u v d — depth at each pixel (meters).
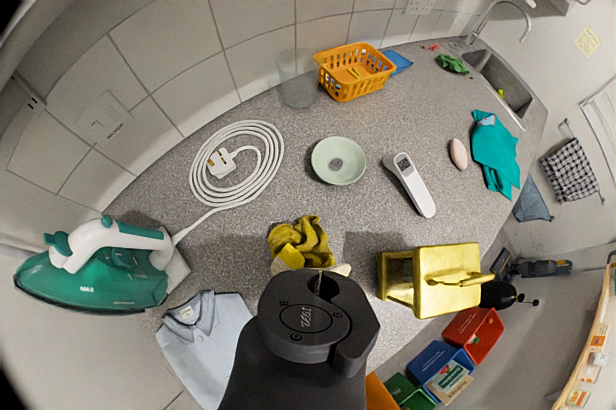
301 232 0.340
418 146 0.429
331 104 0.440
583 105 0.382
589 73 0.260
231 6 0.208
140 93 0.225
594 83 0.260
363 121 0.434
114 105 0.193
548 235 0.954
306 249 0.318
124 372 0.286
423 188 0.367
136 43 0.153
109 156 0.255
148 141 0.314
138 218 0.332
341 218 0.370
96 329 0.294
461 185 0.413
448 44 0.603
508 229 1.338
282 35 0.323
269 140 0.396
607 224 0.422
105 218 0.146
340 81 0.369
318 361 0.070
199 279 0.317
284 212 0.365
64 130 0.135
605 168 0.378
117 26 0.108
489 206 0.407
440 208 0.393
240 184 0.366
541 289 0.839
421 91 0.486
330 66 0.446
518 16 0.435
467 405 0.581
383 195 0.389
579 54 0.257
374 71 0.462
